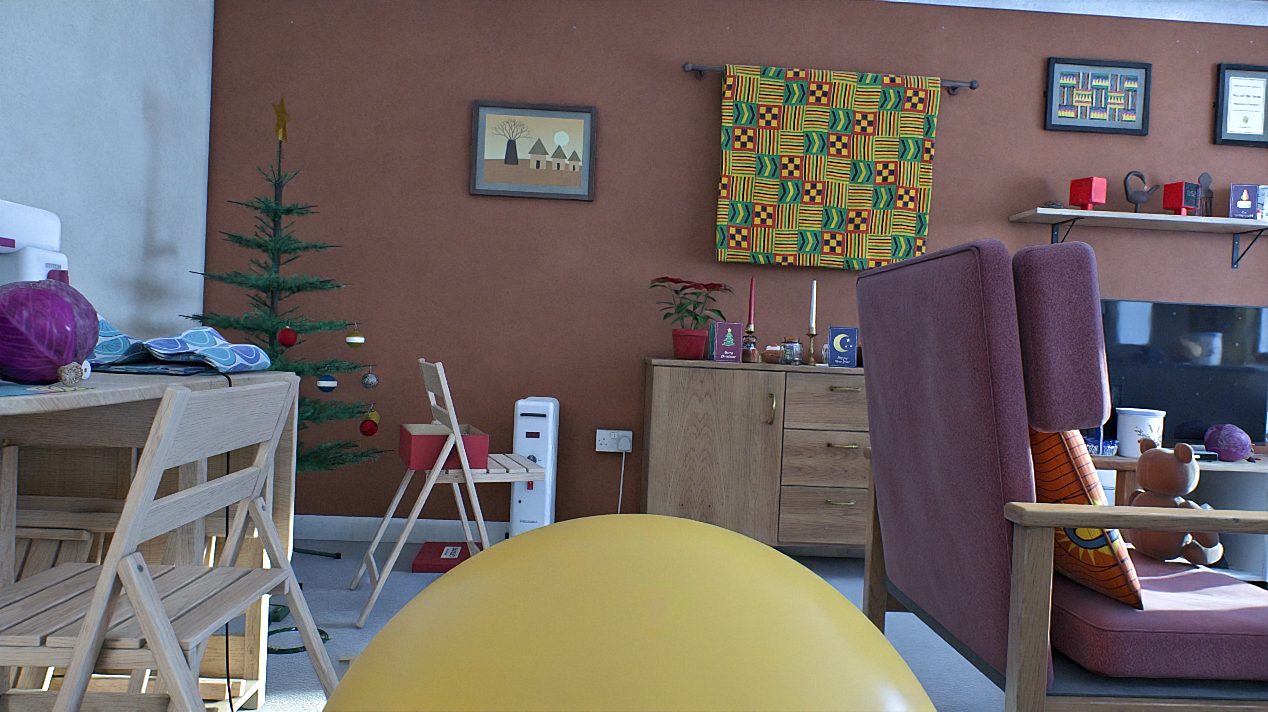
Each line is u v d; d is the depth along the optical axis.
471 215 3.284
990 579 1.312
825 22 3.337
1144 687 1.300
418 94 3.266
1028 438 1.260
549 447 2.877
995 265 1.250
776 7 3.327
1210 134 3.421
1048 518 1.204
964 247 1.306
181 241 3.055
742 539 0.455
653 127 3.312
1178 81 3.411
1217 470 3.015
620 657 0.344
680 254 3.325
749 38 3.324
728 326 2.929
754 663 0.351
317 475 3.272
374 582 2.366
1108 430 3.185
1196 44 3.411
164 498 1.061
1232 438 3.057
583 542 0.421
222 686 1.673
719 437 2.895
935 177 3.369
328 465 2.628
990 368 1.262
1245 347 3.205
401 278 3.275
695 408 2.889
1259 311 3.206
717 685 0.338
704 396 2.890
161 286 2.931
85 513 1.692
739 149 3.241
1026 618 1.217
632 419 3.328
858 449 2.919
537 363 3.306
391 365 3.279
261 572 1.314
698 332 3.051
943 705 1.966
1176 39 3.407
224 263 3.241
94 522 1.685
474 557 0.457
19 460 1.814
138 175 2.757
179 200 3.028
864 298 1.781
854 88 3.262
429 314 3.282
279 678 1.949
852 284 3.361
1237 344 3.204
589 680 0.336
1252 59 3.424
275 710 1.784
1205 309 3.195
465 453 2.399
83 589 1.195
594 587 0.380
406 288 3.276
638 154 3.311
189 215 3.106
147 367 1.558
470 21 3.270
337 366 2.765
